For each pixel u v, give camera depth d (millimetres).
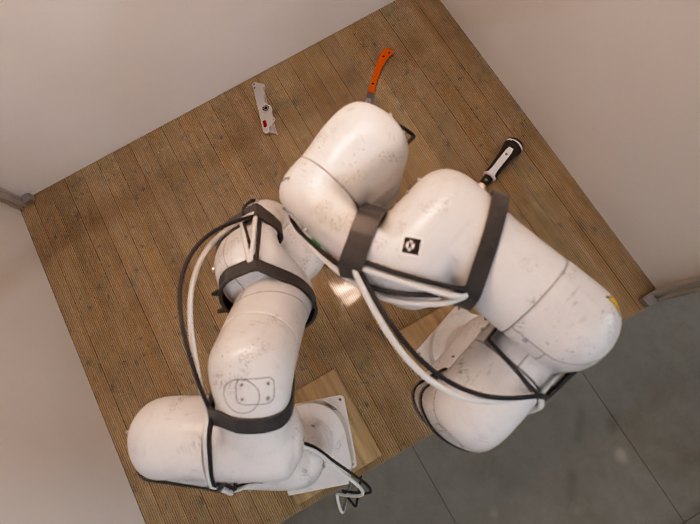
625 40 682
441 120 1027
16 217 1025
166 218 1024
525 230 385
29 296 921
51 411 809
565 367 374
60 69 821
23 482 678
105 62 854
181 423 452
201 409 462
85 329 981
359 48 1083
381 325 371
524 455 1529
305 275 549
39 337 883
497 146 1004
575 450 1521
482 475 1525
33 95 839
